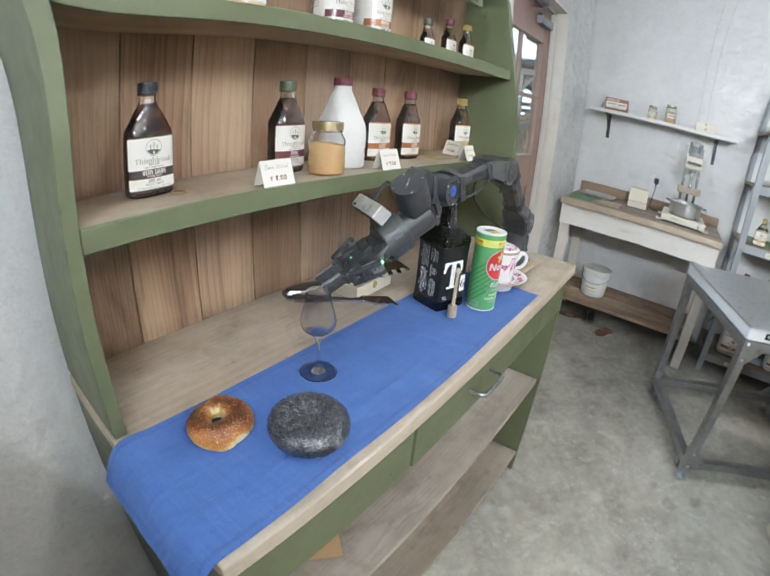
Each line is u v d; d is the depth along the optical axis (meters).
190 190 0.631
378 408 0.654
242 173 0.775
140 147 0.545
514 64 1.246
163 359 0.714
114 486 0.489
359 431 0.604
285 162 0.689
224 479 0.494
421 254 0.961
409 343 0.835
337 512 0.587
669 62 2.359
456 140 1.270
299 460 0.542
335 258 0.776
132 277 0.702
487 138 1.381
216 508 0.449
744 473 1.493
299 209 0.988
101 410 0.516
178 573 0.395
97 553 0.760
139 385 0.639
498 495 1.576
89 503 0.725
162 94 0.633
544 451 1.809
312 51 0.858
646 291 2.966
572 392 2.227
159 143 0.567
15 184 0.494
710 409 1.465
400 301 1.002
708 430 1.475
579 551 1.308
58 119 0.356
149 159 0.562
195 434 0.528
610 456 1.768
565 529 1.408
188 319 0.828
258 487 0.491
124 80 0.568
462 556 1.313
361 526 0.925
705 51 2.197
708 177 2.446
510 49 1.231
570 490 1.591
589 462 1.738
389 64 1.067
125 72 0.564
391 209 1.280
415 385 0.714
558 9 2.068
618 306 2.775
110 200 0.568
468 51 1.184
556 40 2.229
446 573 1.248
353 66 0.970
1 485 0.575
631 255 2.970
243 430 0.551
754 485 1.533
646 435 1.891
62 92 0.353
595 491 1.578
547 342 1.462
